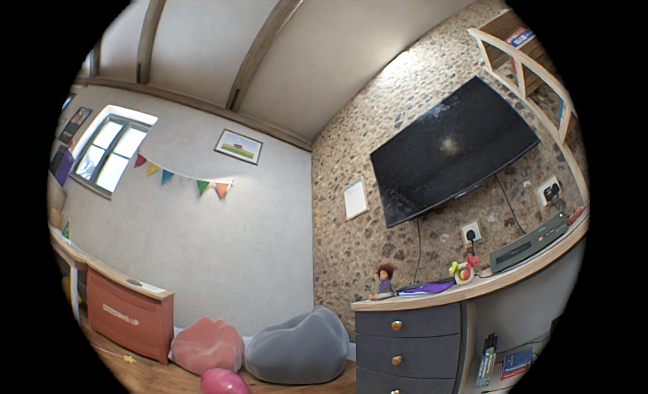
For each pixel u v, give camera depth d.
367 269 1.128
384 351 0.397
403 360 0.325
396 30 1.087
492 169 0.480
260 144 1.984
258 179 1.775
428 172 0.796
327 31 1.201
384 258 1.042
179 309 0.790
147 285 0.611
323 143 2.259
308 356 0.593
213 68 1.407
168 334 0.492
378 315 0.489
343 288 1.245
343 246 1.401
